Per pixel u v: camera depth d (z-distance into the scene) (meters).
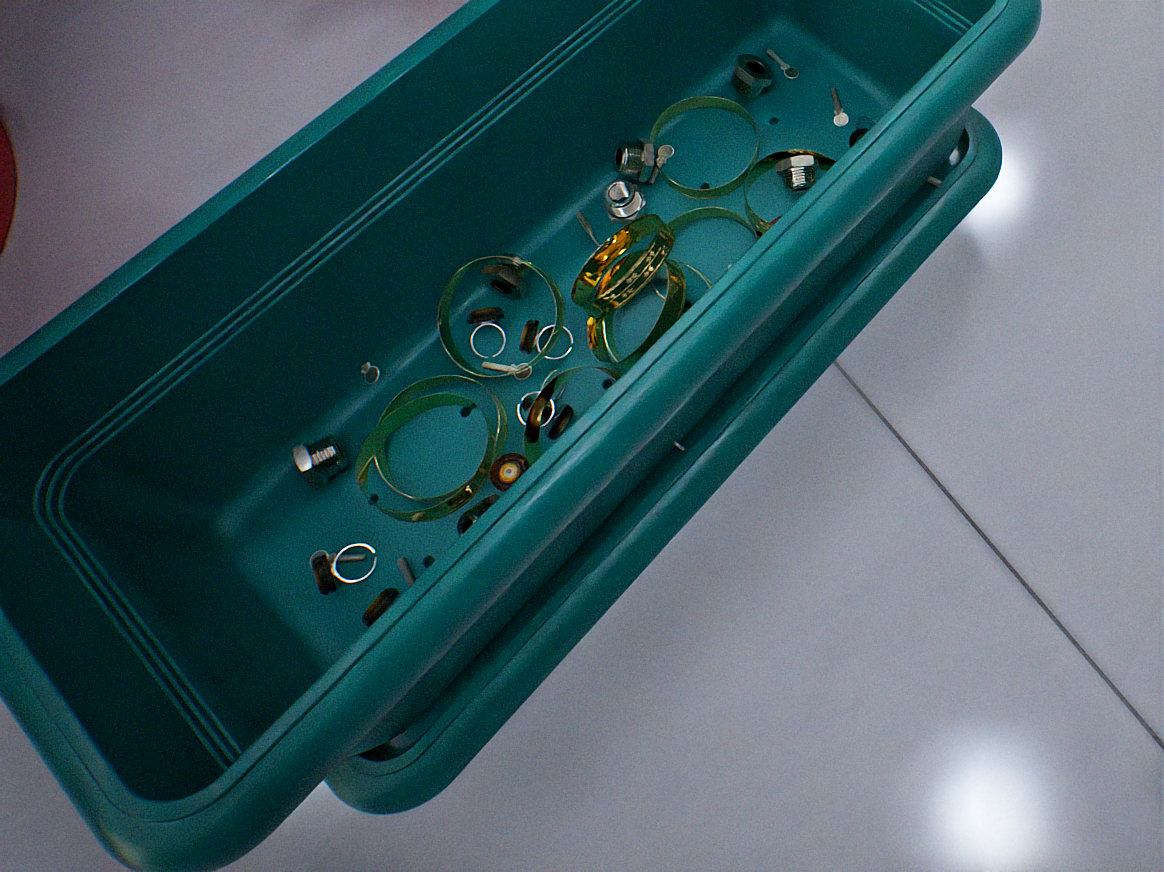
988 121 0.622
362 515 0.510
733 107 0.614
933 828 0.458
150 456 0.454
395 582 0.496
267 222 0.433
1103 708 0.481
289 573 0.497
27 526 0.397
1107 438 0.541
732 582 0.505
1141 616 0.500
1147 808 0.463
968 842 0.456
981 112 0.634
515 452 0.525
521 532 0.360
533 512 0.362
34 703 0.331
